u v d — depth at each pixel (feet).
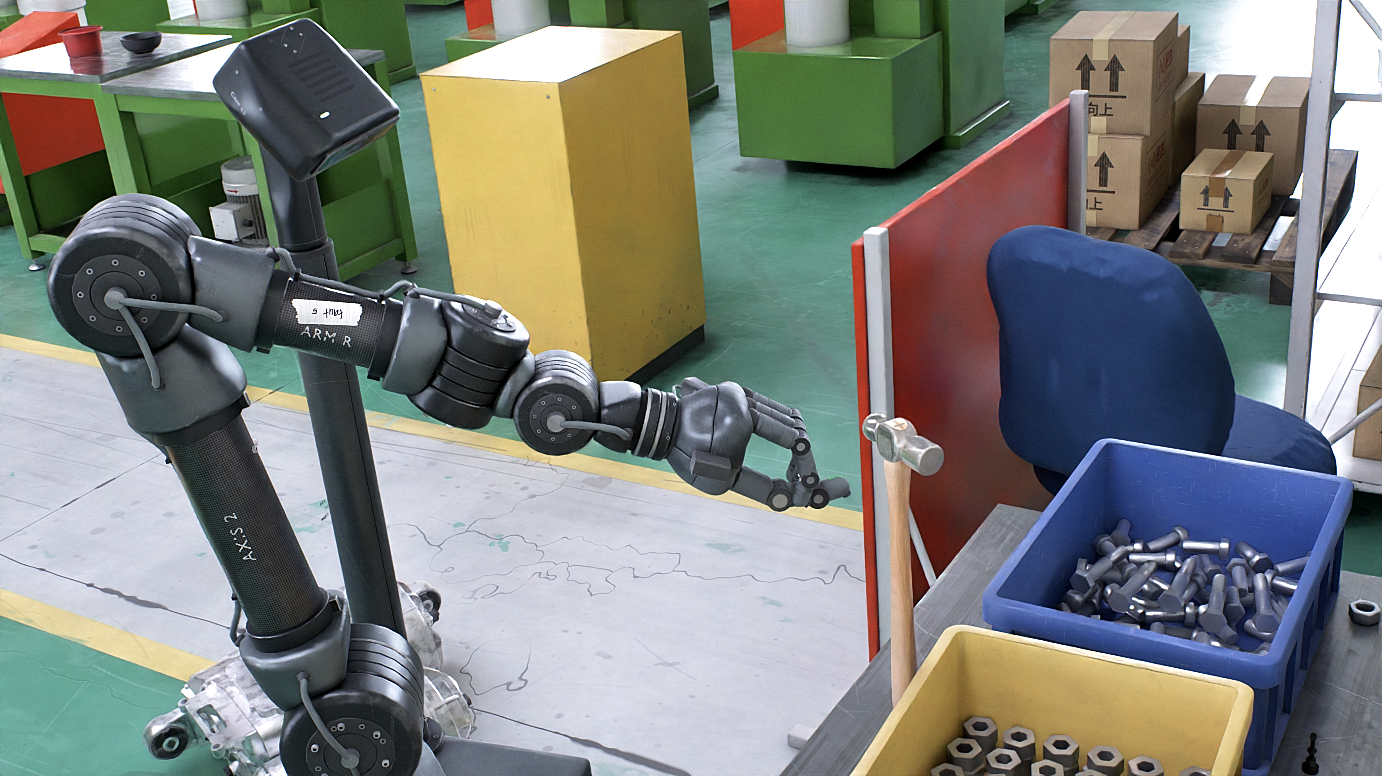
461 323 4.074
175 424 4.012
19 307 18.262
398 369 4.067
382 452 13.766
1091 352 7.948
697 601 11.055
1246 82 17.267
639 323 14.361
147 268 3.834
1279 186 16.595
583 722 9.853
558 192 13.215
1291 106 16.226
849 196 19.445
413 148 23.494
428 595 10.484
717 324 15.878
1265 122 16.389
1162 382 7.756
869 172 20.319
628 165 13.814
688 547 11.767
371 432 14.176
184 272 3.873
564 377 4.154
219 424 4.098
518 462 13.350
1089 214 16.176
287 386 15.346
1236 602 5.604
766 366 14.786
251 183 17.603
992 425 9.679
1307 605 5.114
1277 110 16.286
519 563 11.764
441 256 18.651
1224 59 24.266
